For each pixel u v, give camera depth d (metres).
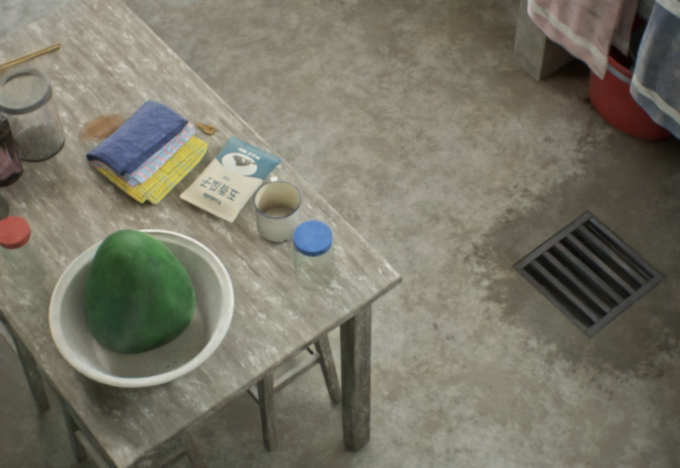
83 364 2.094
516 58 3.654
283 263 2.345
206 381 2.191
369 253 2.356
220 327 2.136
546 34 3.255
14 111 2.371
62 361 2.219
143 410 2.157
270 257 2.354
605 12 3.002
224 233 2.390
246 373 2.200
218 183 2.424
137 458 2.102
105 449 2.111
